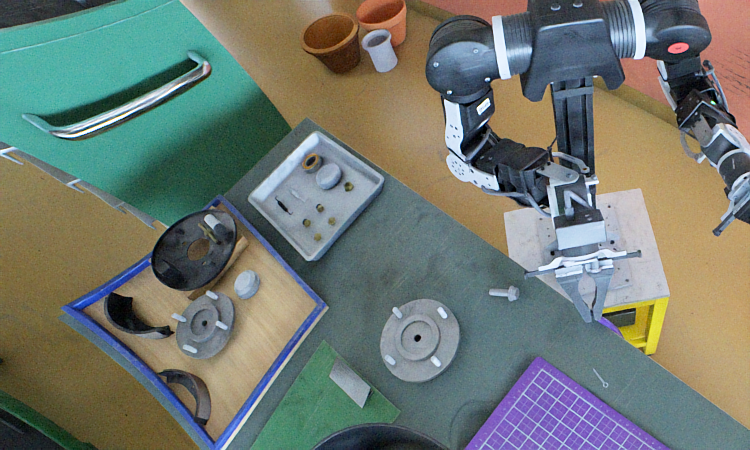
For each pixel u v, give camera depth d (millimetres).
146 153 1064
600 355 909
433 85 647
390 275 949
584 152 917
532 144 2006
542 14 589
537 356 907
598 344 915
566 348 912
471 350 908
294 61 2218
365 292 938
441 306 899
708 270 1848
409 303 900
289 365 892
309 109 2107
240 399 857
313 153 1023
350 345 907
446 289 941
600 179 1955
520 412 875
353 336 912
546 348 911
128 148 1039
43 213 1902
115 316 879
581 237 712
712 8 1391
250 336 896
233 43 2252
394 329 885
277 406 867
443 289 941
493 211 1908
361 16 2078
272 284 931
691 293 1821
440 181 1952
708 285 1831
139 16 959
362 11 2082
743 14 1343
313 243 970
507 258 961
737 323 1792
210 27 2278
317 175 991
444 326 888
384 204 998
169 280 895
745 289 1830
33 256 1839
